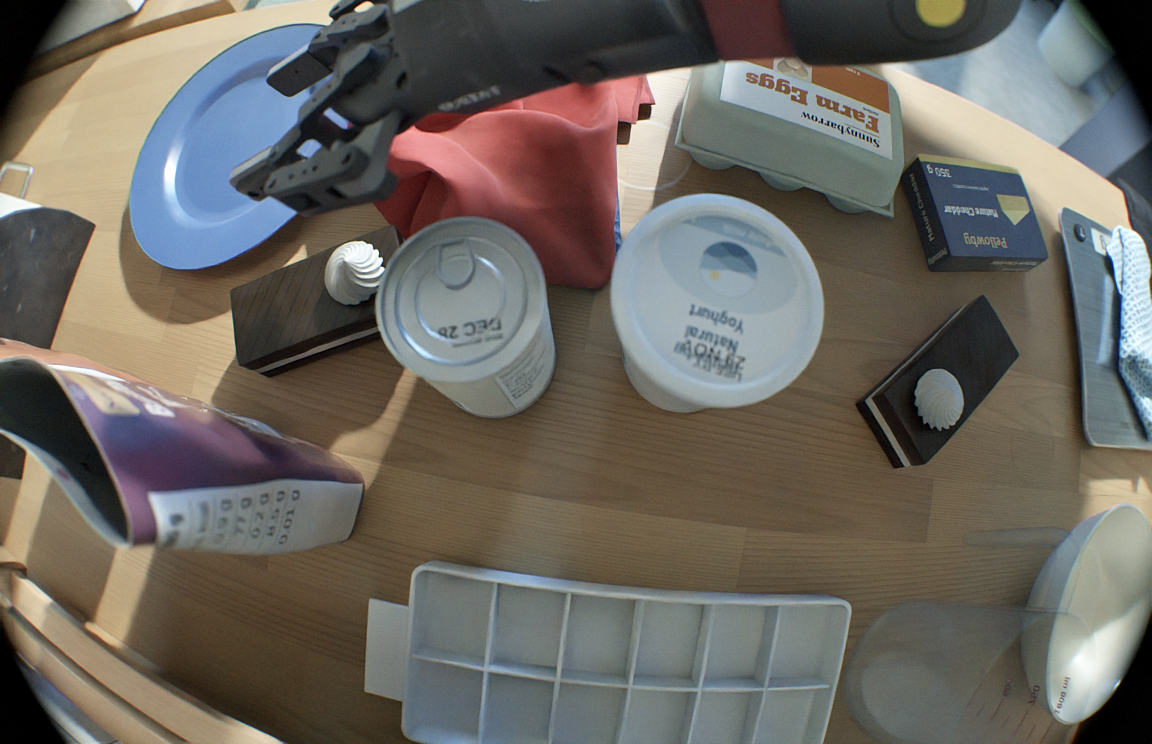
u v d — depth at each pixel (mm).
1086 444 328
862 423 337
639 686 284
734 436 337
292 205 215
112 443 131
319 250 366
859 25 129
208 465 174
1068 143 1295
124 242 374
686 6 128
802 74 313
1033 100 1486
